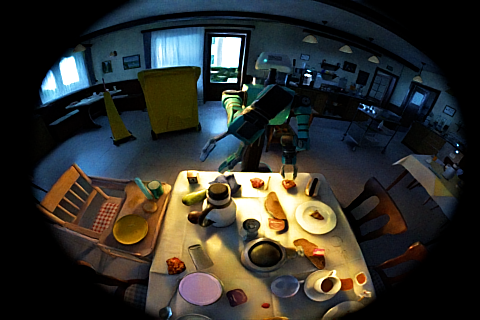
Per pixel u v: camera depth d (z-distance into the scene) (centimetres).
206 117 325.9
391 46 195.6
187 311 25.3
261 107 32.3
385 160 239.8
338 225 58.9
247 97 85.0
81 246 74.4
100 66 281.2
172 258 41.5
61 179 44.0
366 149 268.6
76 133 237.2
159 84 178.4
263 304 29.2
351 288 32.1
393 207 62.4
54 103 186.8
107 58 270.4
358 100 350.8
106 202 73.8
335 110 422.1
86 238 36.3
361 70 338.8
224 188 46.3
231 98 76.5
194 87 205.0
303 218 61.4
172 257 42.6
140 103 341.3
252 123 32.1
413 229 110.7
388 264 48.6
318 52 312.8
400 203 148.7
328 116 395.2
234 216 54.9
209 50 326.0
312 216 61.9
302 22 214.5
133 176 162.1
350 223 85.2
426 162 115.7
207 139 247.6
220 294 28.7
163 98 195.5
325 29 221.6
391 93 380.9
